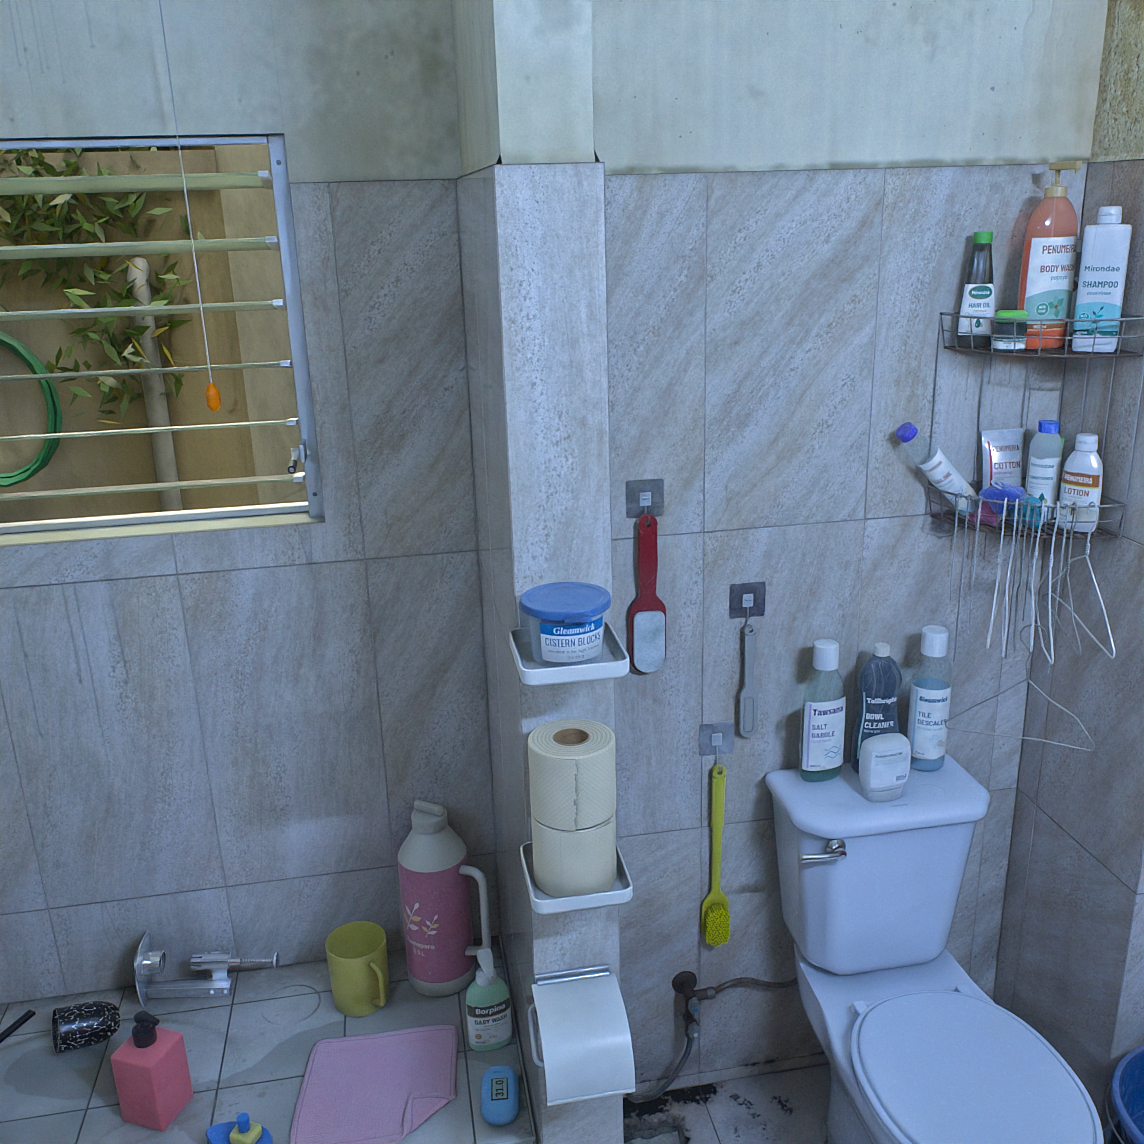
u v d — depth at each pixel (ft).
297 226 5.424
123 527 5.922
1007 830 7.403
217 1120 5.562
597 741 4.251
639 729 6.652
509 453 4.131
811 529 6.443
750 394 6.116
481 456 5.341
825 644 6.410
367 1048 5.984
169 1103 5.520
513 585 4.323
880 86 5.751
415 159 5.456
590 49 3.772
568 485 4.212
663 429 6.089
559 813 4.209
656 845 6.935
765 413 6.167
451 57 5.341
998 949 7.761
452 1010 6.276
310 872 6.555
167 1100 5.503
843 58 5.673
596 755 4.160
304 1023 6.209
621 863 4.499
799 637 6.654
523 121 3.803
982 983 7.792
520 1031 5.988
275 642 6.071
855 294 6.046
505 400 4.069
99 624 5.863
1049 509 6.307
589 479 4.219
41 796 6.105
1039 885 7.133
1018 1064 5.835
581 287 3.987
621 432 6.051
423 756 6.450
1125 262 5.653
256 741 6.232
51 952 6.413
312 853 6.517
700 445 6.157
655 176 5.656
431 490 5.961
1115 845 6.312
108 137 5.269
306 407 5.816
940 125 5.872
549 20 3.720
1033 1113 5.520
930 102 5.823
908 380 6.259
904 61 5.733
